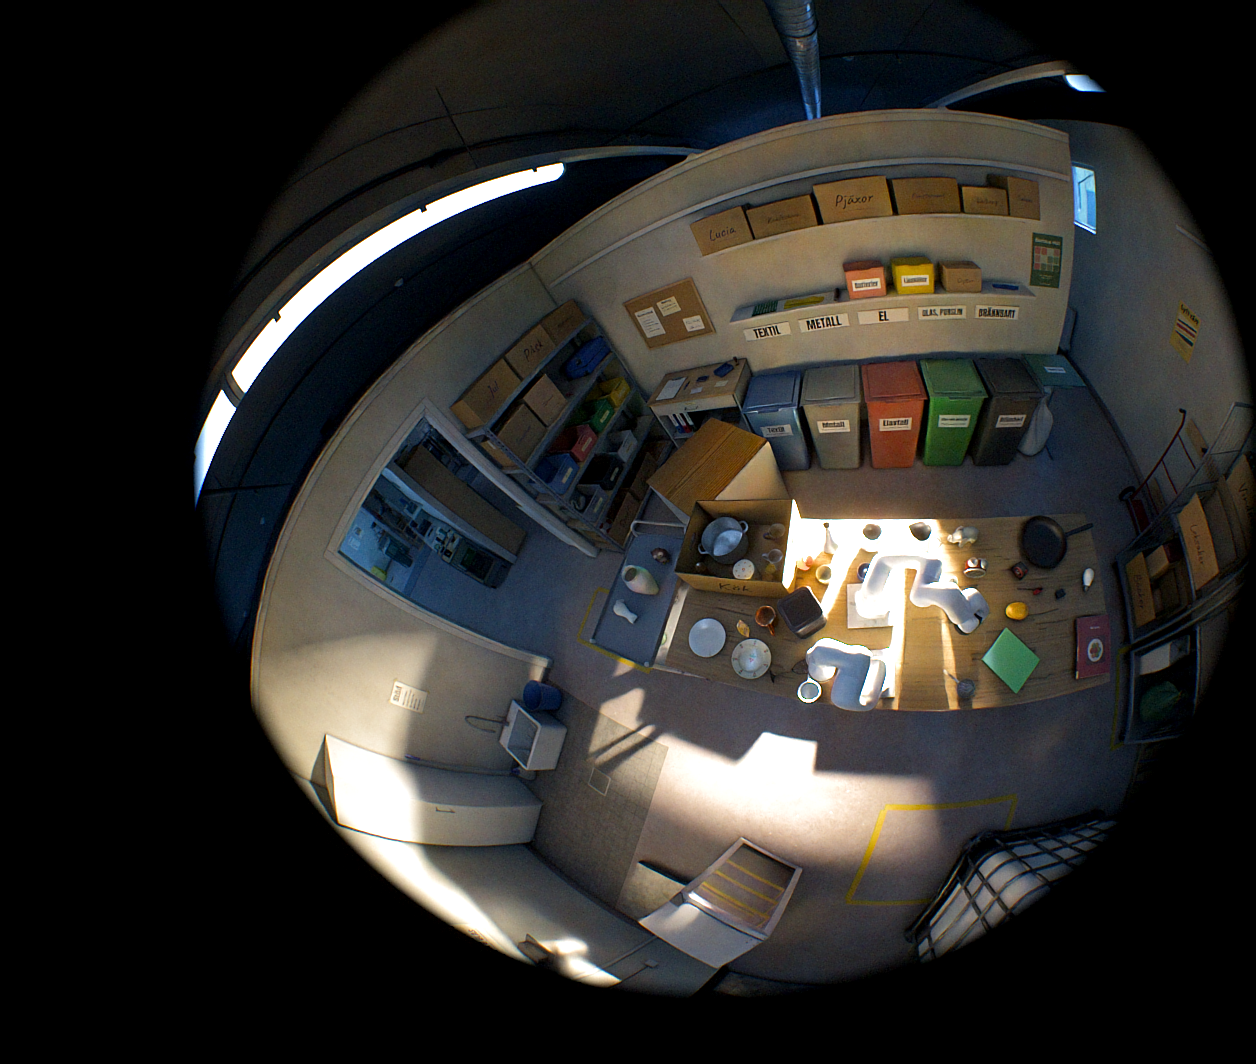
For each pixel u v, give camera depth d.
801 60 0.578
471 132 0.630
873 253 1.675
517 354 1.916
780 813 1.154
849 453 2.528
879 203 1.215
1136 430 1.187
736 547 1.438
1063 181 0.584
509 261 5.242
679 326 2.573
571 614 2.722
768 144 1.257
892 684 0.900
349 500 1.013
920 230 1.424
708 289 2.240
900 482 2.404
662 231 1.900
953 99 0.724
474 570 3.310
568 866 0.901
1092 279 1.342
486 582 3.237
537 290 2.379
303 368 0.824
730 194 1.576
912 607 1.070
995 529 1.091
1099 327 1.494
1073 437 1.813
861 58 0.925
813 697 0.988
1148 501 1.016
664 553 1.688
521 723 1.802
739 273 2.075
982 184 0.977
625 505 3.012
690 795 1.374
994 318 1.653
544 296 2.464
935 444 2.164
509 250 4.251
